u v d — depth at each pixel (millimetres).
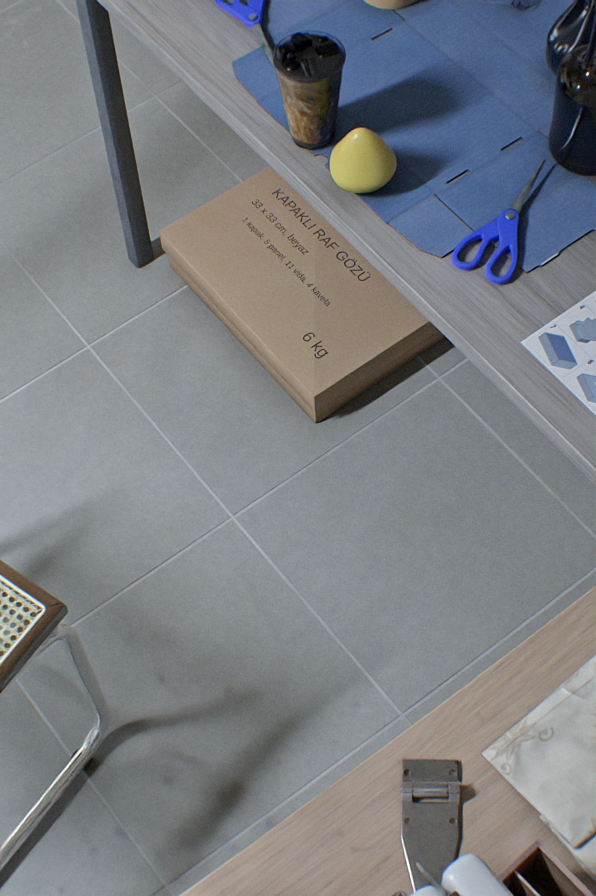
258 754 2287
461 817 1463
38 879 2192
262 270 2654
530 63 1960
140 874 2192
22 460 2583
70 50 3117
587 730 1500
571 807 1443
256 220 2715
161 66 3078
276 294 2625
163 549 2481
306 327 2585
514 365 1708
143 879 2188
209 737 2305
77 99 3038
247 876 1440
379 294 2616
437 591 2422
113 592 2443
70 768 2249
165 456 2576
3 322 2741
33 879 2192
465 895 1138
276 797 2250
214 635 2396
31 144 2976
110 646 2392
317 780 2262
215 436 2593
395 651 2370
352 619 2402
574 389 1687
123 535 2498
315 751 2287
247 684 2350
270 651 2378
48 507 2531
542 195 1837
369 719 2311
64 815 2245
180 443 2589
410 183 1854
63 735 2314
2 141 2984
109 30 2298
